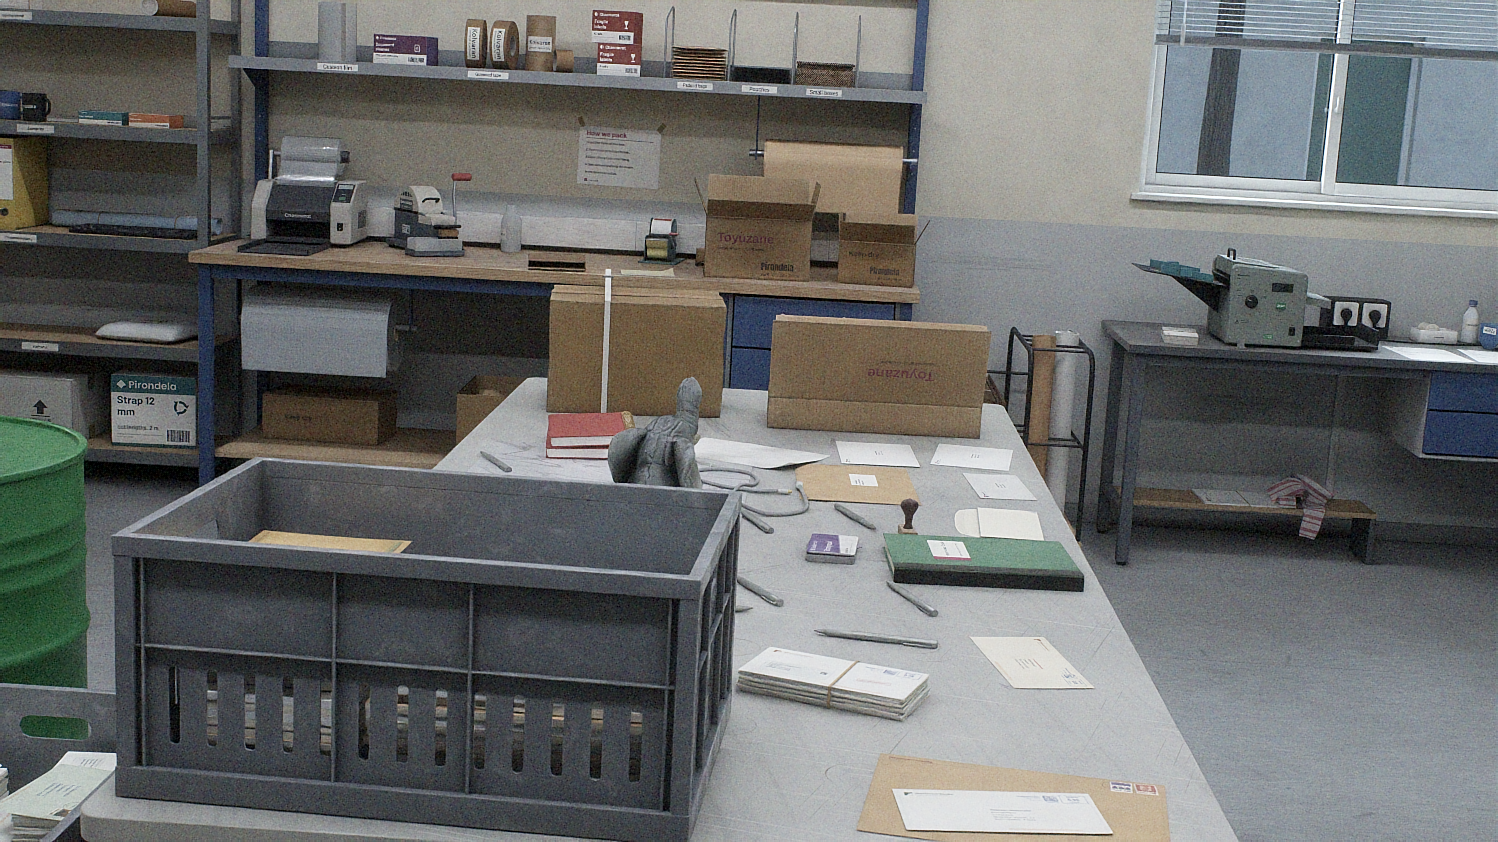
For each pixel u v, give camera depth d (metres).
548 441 3.659
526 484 2.166
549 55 6.315
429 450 6.298
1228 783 4.188
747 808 1.924
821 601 2.712
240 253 5.957
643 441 2.899
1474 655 5.292
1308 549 6.469
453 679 1.821
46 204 6.583
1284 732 4.552
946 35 6.419
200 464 6.085
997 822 1.911
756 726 2.171
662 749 1.805
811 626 2.584
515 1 6.463
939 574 2.832
